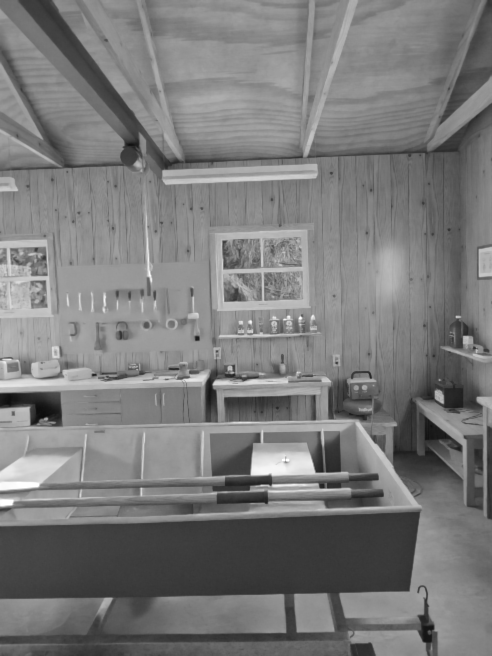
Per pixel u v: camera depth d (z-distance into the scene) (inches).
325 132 187.19
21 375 201.73
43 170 198.43
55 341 203.10
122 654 72.91
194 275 198.51
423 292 197.33
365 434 103.12
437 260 196.30
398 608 103.90
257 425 114.38
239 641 72.37
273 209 196.82
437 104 175.93
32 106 174.35
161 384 174.93
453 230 195.32
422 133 188.39
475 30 151.56
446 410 175.44
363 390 184.86
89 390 176.65
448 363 198.98
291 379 181.29
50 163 199.55
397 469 182.33
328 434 112.57
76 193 198.68
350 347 199.70
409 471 179.97
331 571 73.11
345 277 197.83
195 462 112.60
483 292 176.70
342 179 195.22
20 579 74.44
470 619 99.74
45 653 68.85
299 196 196.17
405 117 181.35
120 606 107.78
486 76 166.27
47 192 198.99
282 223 197.09
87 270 199.65
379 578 73.91
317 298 198.73
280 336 192.33
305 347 200.23
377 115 180.32
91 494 111.16
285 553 71.37
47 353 203.54
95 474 112.67
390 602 105.96
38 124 179.59
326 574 73.43
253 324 200.21
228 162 196.07
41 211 199.59
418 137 190.17
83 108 175.47
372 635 96.14
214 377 202.18
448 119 170.41
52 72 162.31
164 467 112.53
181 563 72.39
